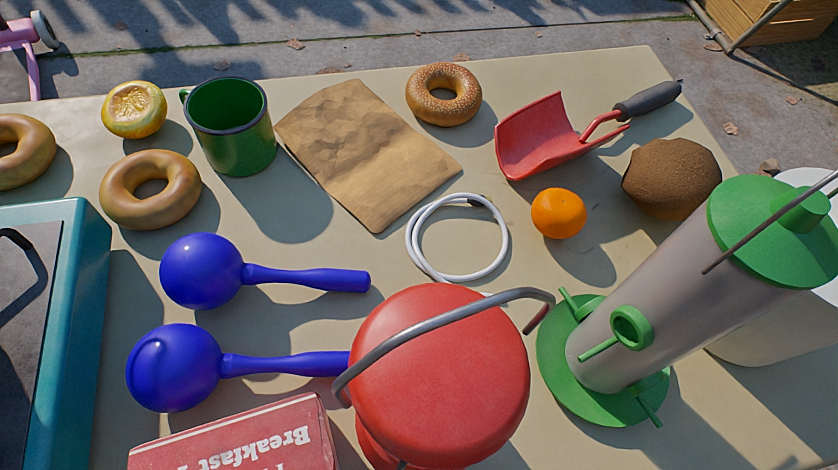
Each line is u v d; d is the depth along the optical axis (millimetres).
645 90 657
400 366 261
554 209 511
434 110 605
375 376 262
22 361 367
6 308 387
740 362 480
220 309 480
